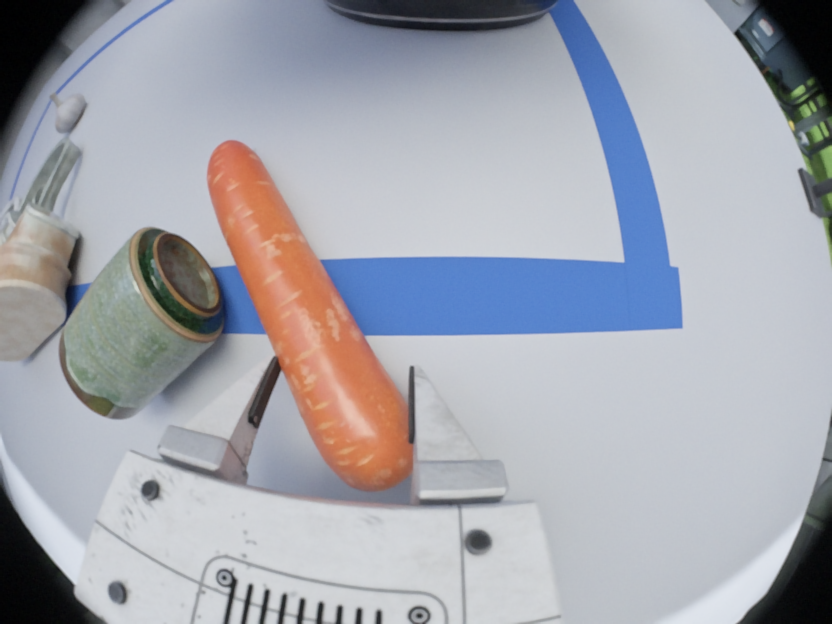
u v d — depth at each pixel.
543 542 0.056
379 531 0.058
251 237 0.121
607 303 0.150
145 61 0.182
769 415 0.139
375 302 0.153
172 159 0.165
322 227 0.157
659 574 0.133
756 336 0.145
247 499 0.058
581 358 0.149
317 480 0.146
